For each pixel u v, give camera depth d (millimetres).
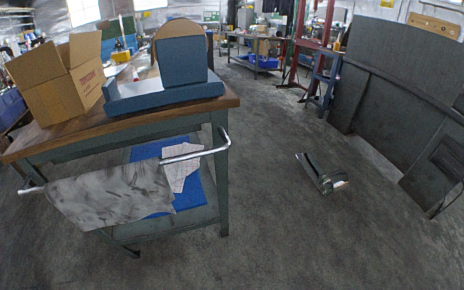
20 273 429
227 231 840
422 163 863
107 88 260
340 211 974
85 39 265
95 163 1282
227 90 376
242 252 809
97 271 630
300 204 1039
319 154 1425
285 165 1322
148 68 595
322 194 1087
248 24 6586
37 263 532
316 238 848
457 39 977
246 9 6096
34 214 782
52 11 4379
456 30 904
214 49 6211
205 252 805
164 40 240
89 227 319
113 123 274
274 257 781
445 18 1014
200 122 375
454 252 507
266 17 5797
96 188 263
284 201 1063
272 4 2756
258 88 2646
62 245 683
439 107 654
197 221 697
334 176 997
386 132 1184
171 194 411
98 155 1366
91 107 330
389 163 1314
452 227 657
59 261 600
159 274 688
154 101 292
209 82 315
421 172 876
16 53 2175
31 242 616
